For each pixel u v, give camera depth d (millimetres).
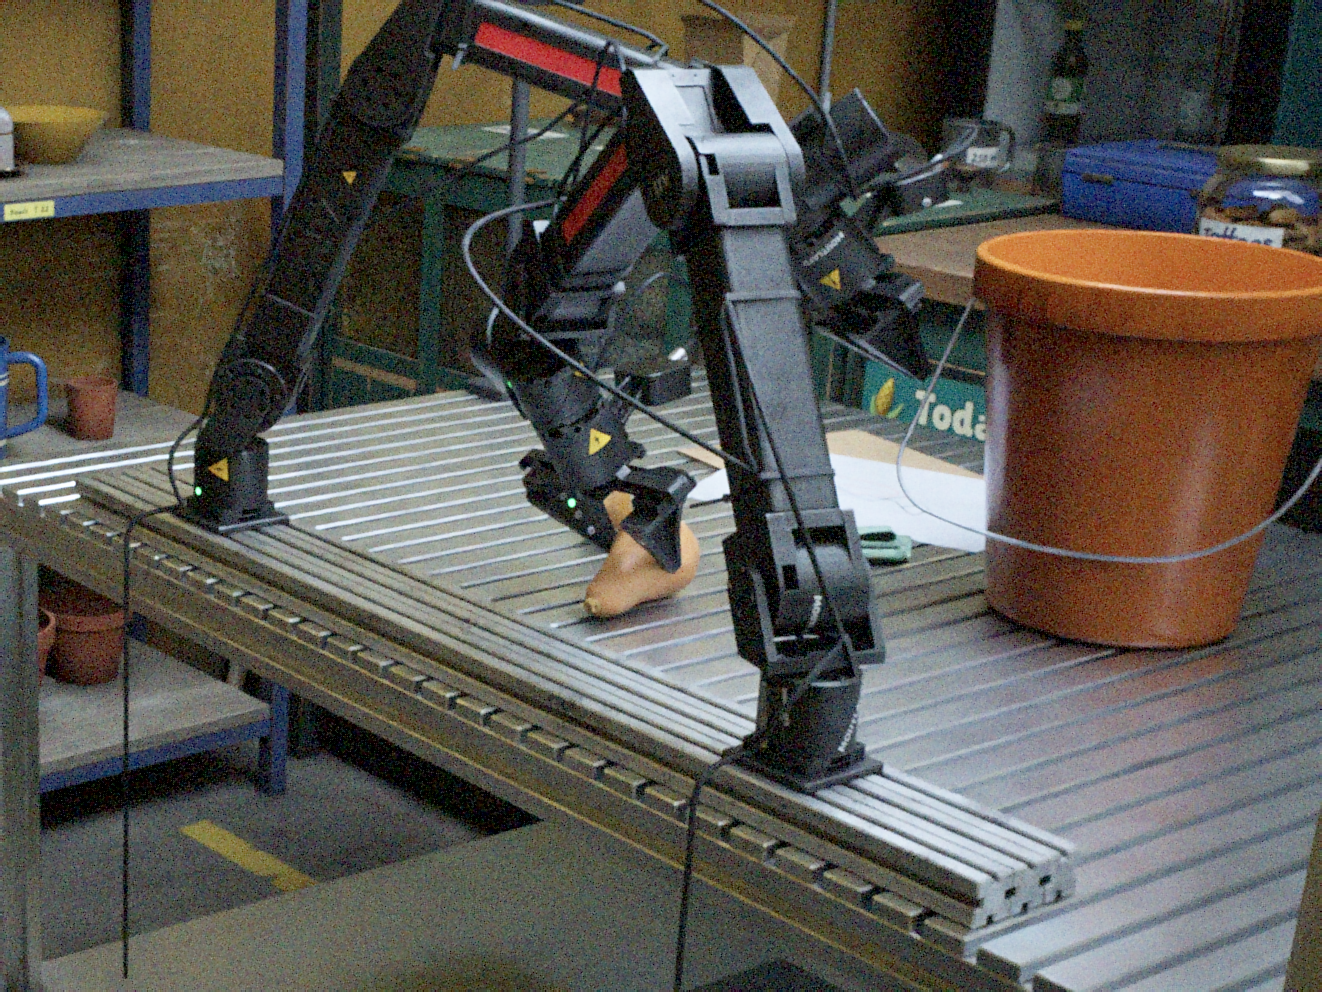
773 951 2503
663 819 1528
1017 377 1786
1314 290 1696
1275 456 1764
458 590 1814
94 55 3387
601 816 1607
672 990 2417
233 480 1940
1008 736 1635
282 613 1850
